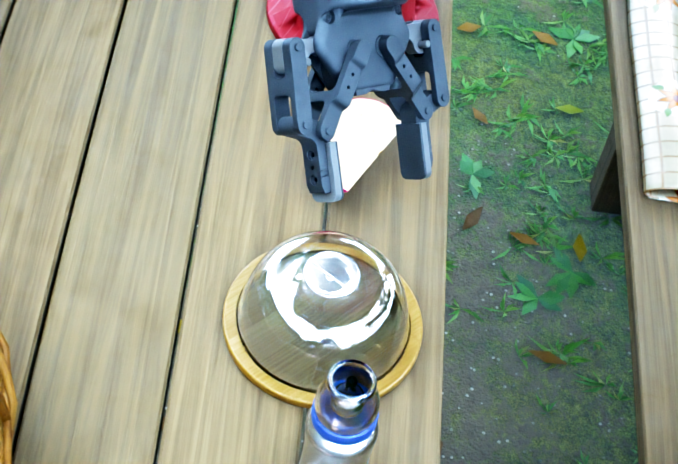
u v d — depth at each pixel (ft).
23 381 4.186
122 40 5.162
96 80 5.016
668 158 6.325
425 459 4.172
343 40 2.760
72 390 4.185
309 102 2.696
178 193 4.722
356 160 4.660
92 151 4.799
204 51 5.171
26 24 5.163
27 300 4.374
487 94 8.663
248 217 4.690
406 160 2.976
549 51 8.984
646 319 5.845
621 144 6.499
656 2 7.037
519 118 8.569
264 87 5.085
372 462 4.146
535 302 7.658
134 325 4.362
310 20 2.744
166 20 5.256
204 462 4.082
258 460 4.107
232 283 4.471
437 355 4.419
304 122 2.684
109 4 5.279
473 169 8.235
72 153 4.783
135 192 4.704
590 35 9.120
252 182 4.790
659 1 7.042
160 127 4.904
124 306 4.403
